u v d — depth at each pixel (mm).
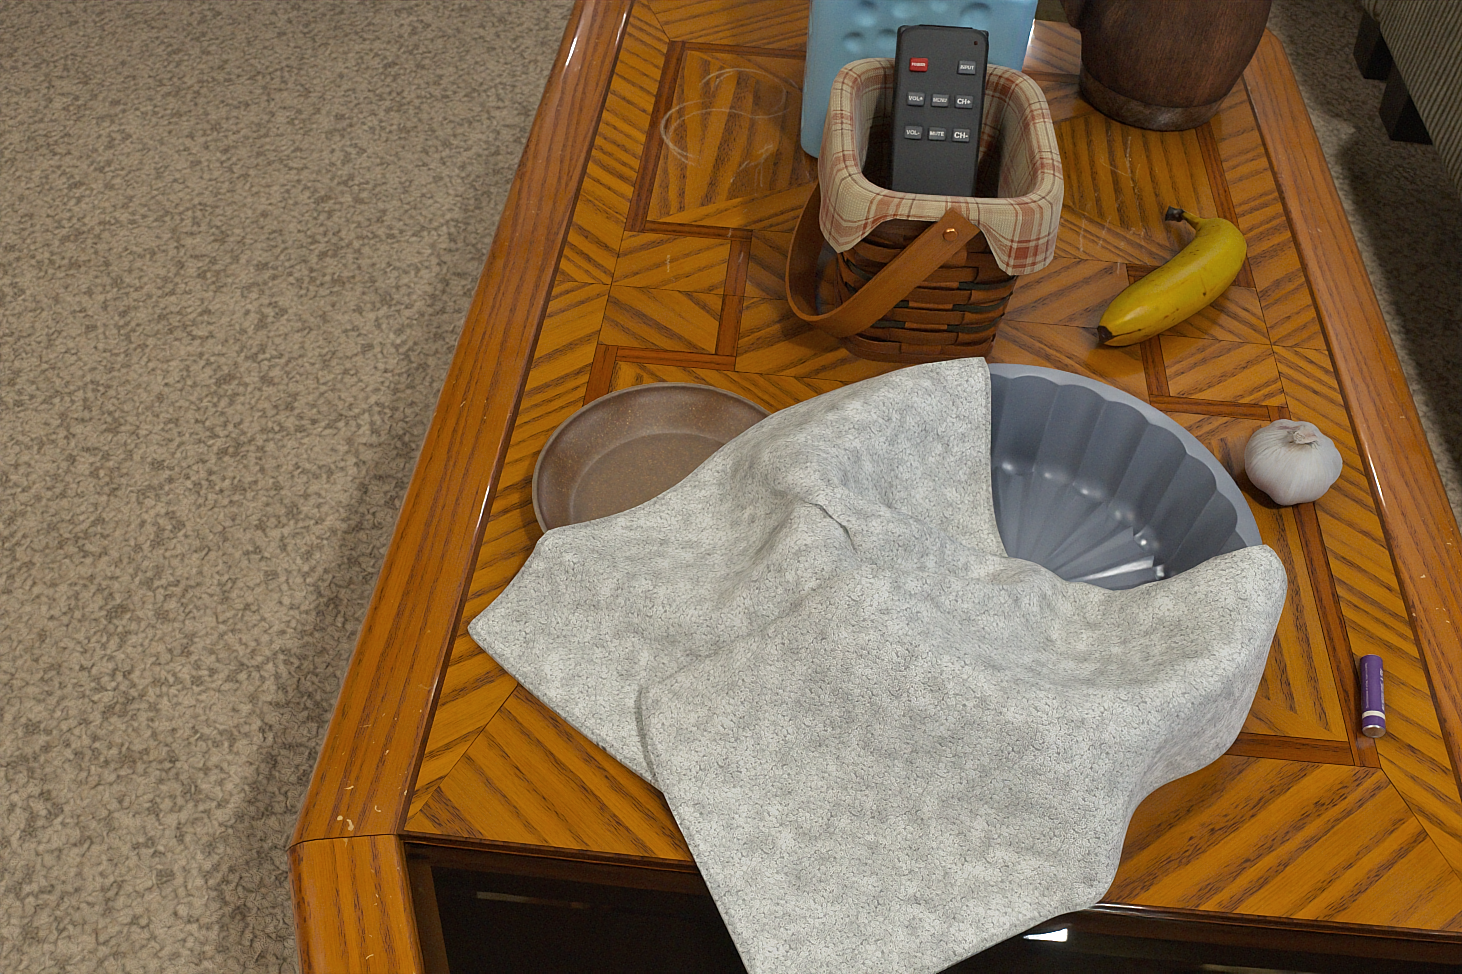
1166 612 585
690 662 609
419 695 605
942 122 729
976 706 533
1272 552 582
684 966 560
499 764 584
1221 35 863
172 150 1556
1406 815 581
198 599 1127
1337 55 1801
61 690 1061
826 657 553
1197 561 646
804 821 564
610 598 617
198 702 1059
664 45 986
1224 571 580
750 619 590
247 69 1677
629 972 558
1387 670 633
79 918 936
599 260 816
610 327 776
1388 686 627
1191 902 552
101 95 1630
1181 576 593
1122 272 827
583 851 559
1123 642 591
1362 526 694
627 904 569
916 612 555
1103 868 542
